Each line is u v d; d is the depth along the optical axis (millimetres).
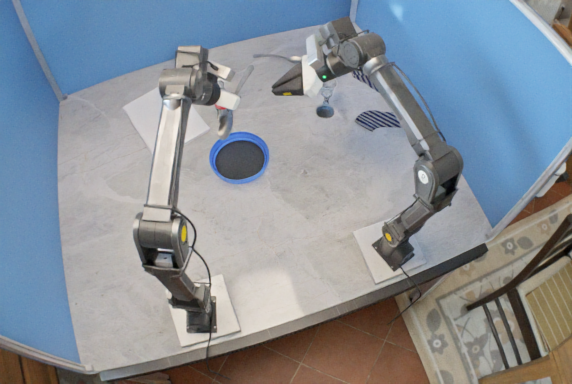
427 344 1691
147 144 1268
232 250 1104
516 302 1358
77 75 1352
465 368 1619
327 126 1322
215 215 1157
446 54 1106
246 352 1686
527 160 906
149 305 1017
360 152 1272
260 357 1676
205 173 1227
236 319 992
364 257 1082
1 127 827
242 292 1045
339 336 1728
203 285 853
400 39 1330
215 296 1017
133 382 1582
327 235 1131
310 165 1245
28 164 981
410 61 1322
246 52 1505
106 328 975
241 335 987
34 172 1016
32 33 1087
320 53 810
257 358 1674
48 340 784
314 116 1343
